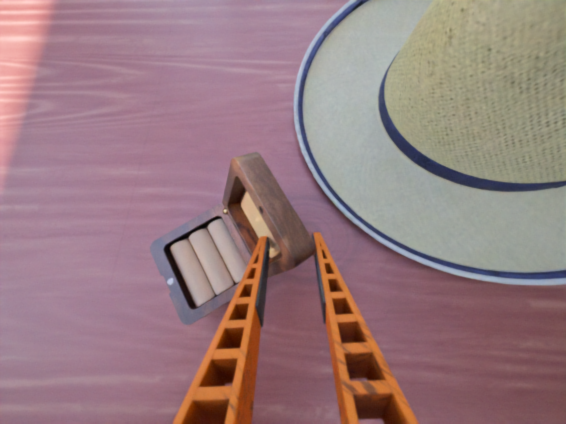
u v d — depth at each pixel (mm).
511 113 109
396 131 159
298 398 139
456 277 152
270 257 140
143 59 198
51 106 190
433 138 139
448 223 160
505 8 82
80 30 207
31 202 171
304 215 164
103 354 147
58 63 199
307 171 171
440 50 105
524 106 105
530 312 146
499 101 106
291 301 151
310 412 137
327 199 166
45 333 150
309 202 166
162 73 195
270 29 202
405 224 160
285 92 187
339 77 189
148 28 206
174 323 150
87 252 162
